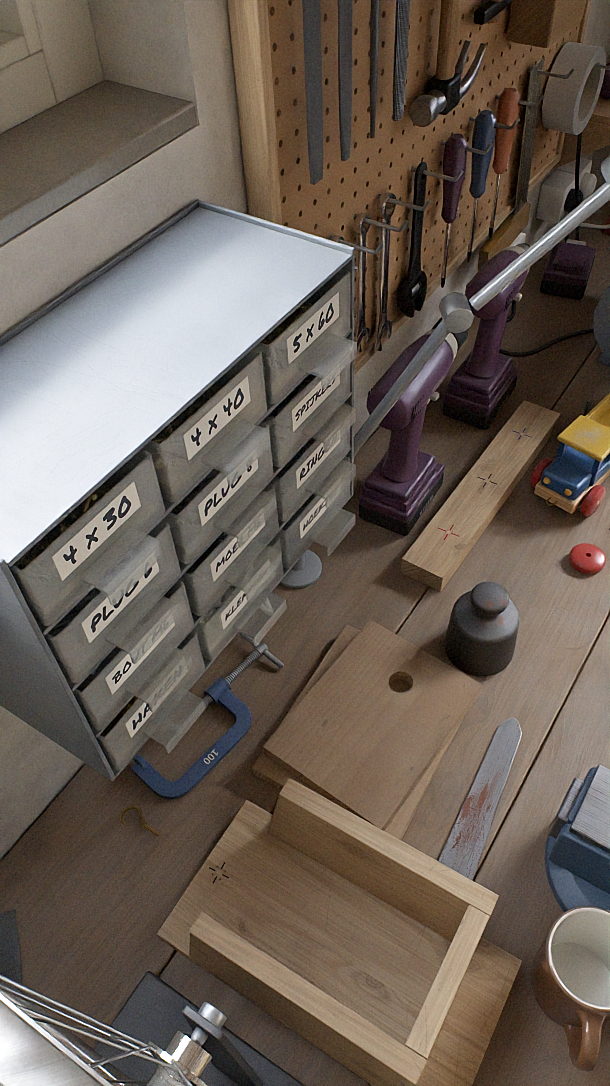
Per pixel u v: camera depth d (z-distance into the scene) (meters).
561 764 0.878
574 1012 0.670
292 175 0.742
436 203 1.036
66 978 0.758
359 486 1.153
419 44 0.840
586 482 1.068
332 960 0.745
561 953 0.753
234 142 0.694
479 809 0.845
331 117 0.757
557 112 1.190
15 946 0.776
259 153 0.694
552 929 0.683
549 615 1.003
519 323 1.388
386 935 0.757
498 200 1.212
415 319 1.192
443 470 1.123
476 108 1.018
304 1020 0.649
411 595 1.028
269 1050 0.717
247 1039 0.723
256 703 0.937
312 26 0.645
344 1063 0.696
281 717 0.924
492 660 0.927
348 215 0.857
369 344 1.031
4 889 0.812
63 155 0.583
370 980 0.733
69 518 0.531
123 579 0.582
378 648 0.937
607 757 0.882
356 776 0.839
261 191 0.720
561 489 1.073
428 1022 0.606
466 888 0.666
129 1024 0.720
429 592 1.031
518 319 1.395
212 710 0.933
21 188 0.553
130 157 0.603
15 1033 0.319
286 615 1.014
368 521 1.110
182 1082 0.461
